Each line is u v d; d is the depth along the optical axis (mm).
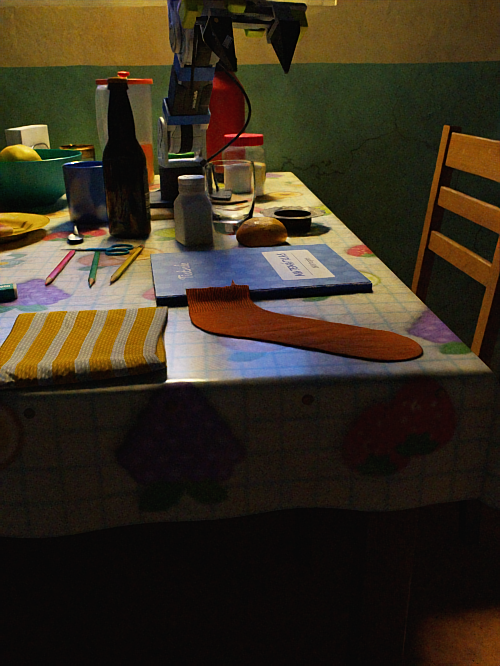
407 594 700
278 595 1294
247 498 535
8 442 497
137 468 517
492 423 529
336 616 1243
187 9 718
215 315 642
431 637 1194
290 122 1630
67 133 1593
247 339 588
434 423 525
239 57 1560
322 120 1636
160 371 526
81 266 824
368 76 1604
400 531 665
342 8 1539
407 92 1627
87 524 521
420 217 1756
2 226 962
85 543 1446
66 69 1537
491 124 1677
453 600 1278
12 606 1276
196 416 507
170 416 505
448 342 576
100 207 1057
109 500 520
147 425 505
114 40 1524
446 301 1860
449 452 537
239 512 538
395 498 541
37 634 1211
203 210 908
